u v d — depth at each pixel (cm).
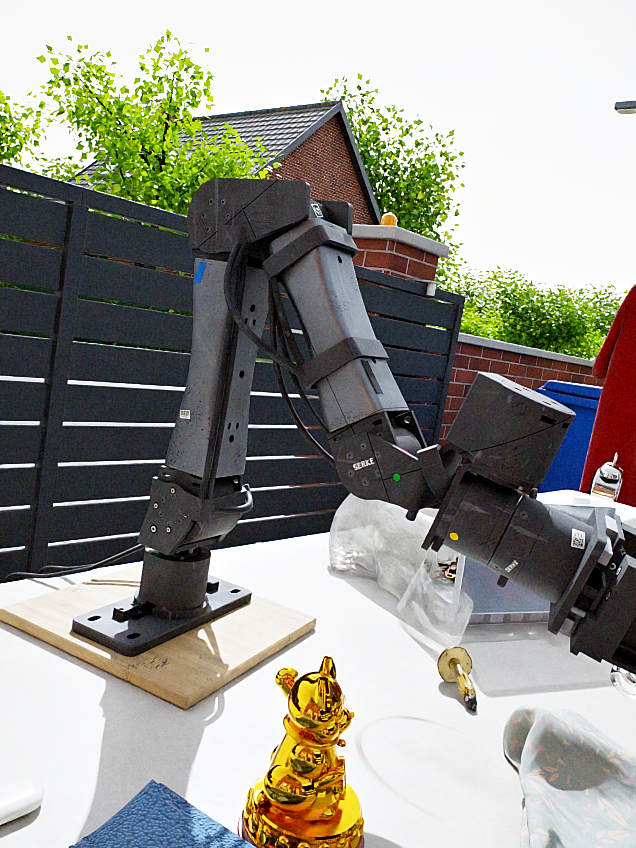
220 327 61.8
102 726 51.9
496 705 65.0
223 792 47.0
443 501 52.4
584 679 73.7
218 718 55.5
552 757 53.2
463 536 51.1
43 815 42.3
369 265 338.3
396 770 52.6
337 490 324.5
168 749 50.6
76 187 203.8
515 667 73.8
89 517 231.5
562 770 52.9
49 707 53.2
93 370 221.5
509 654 76.8
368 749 54.7
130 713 54.2
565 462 363.3
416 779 51.9
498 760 56.2
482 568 80.2
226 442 64.6
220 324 61.8
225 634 67.4
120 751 49.4
